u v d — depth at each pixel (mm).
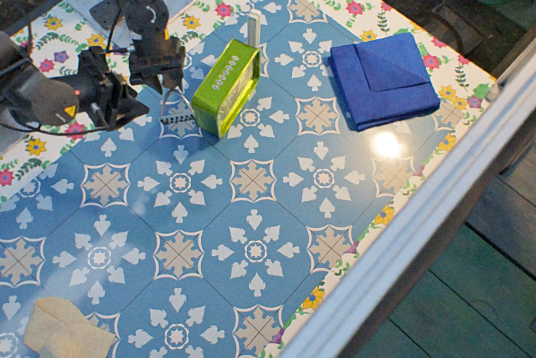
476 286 1082
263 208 973
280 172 1004
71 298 893
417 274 369
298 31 1144
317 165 1014
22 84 566
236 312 894
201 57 1105
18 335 865
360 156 1025
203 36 1129
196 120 994
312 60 1114
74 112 605
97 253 926
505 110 419
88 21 1125
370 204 985
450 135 1053
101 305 890
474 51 2160
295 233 955
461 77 1112
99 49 700
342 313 349
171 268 920
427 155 1032
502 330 1048
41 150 1003
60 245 929
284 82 1089
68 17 1133
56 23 1126
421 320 1049
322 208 977
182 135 1028
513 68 1021
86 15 1125
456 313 1057
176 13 1138
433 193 381
